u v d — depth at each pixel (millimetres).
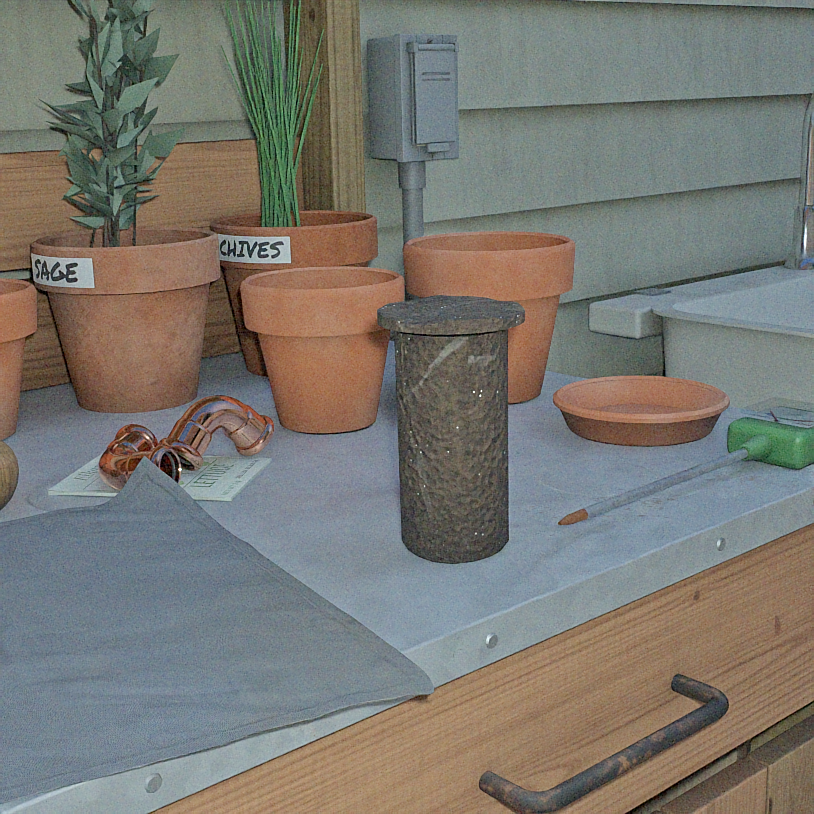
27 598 624
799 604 802
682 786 973
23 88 1061
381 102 1279
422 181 1311
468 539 654
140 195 1091
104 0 1104
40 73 1070
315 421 901
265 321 877
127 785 475
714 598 736
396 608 606
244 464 831
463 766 615
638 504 744
